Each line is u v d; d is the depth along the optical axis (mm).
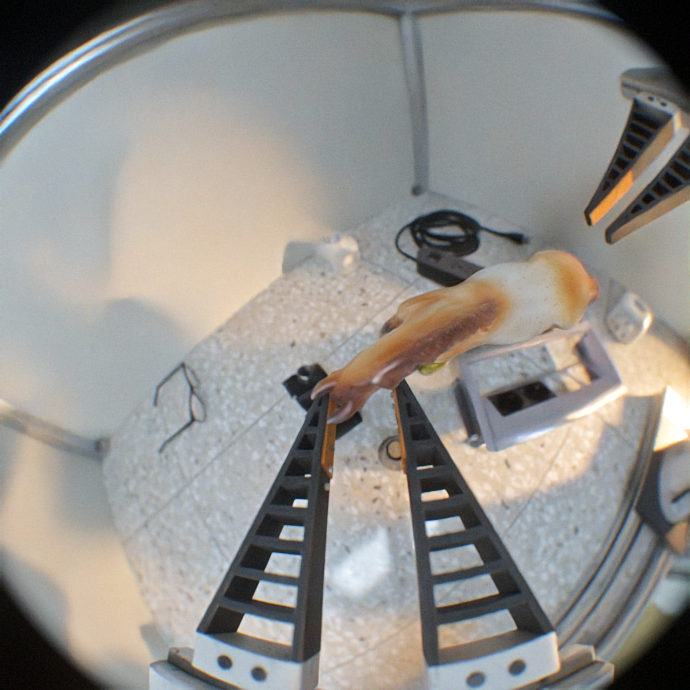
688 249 143
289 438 329
